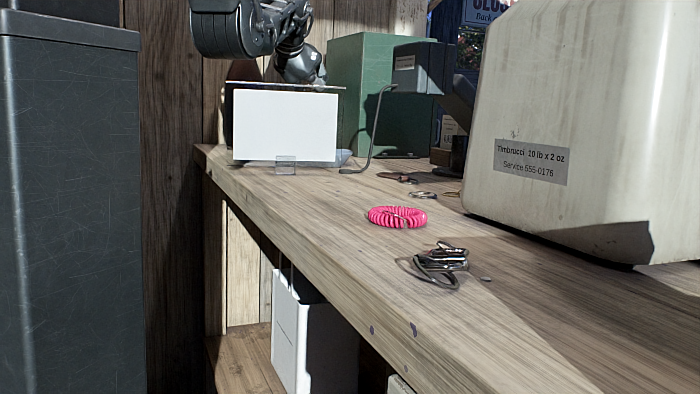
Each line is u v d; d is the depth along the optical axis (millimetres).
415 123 1088
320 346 943
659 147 348
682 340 260
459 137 835
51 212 353
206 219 1184
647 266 387
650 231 355
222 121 1201
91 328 395
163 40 1121
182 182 1192
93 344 398
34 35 326
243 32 683
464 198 520
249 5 688
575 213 391
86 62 364
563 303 304
